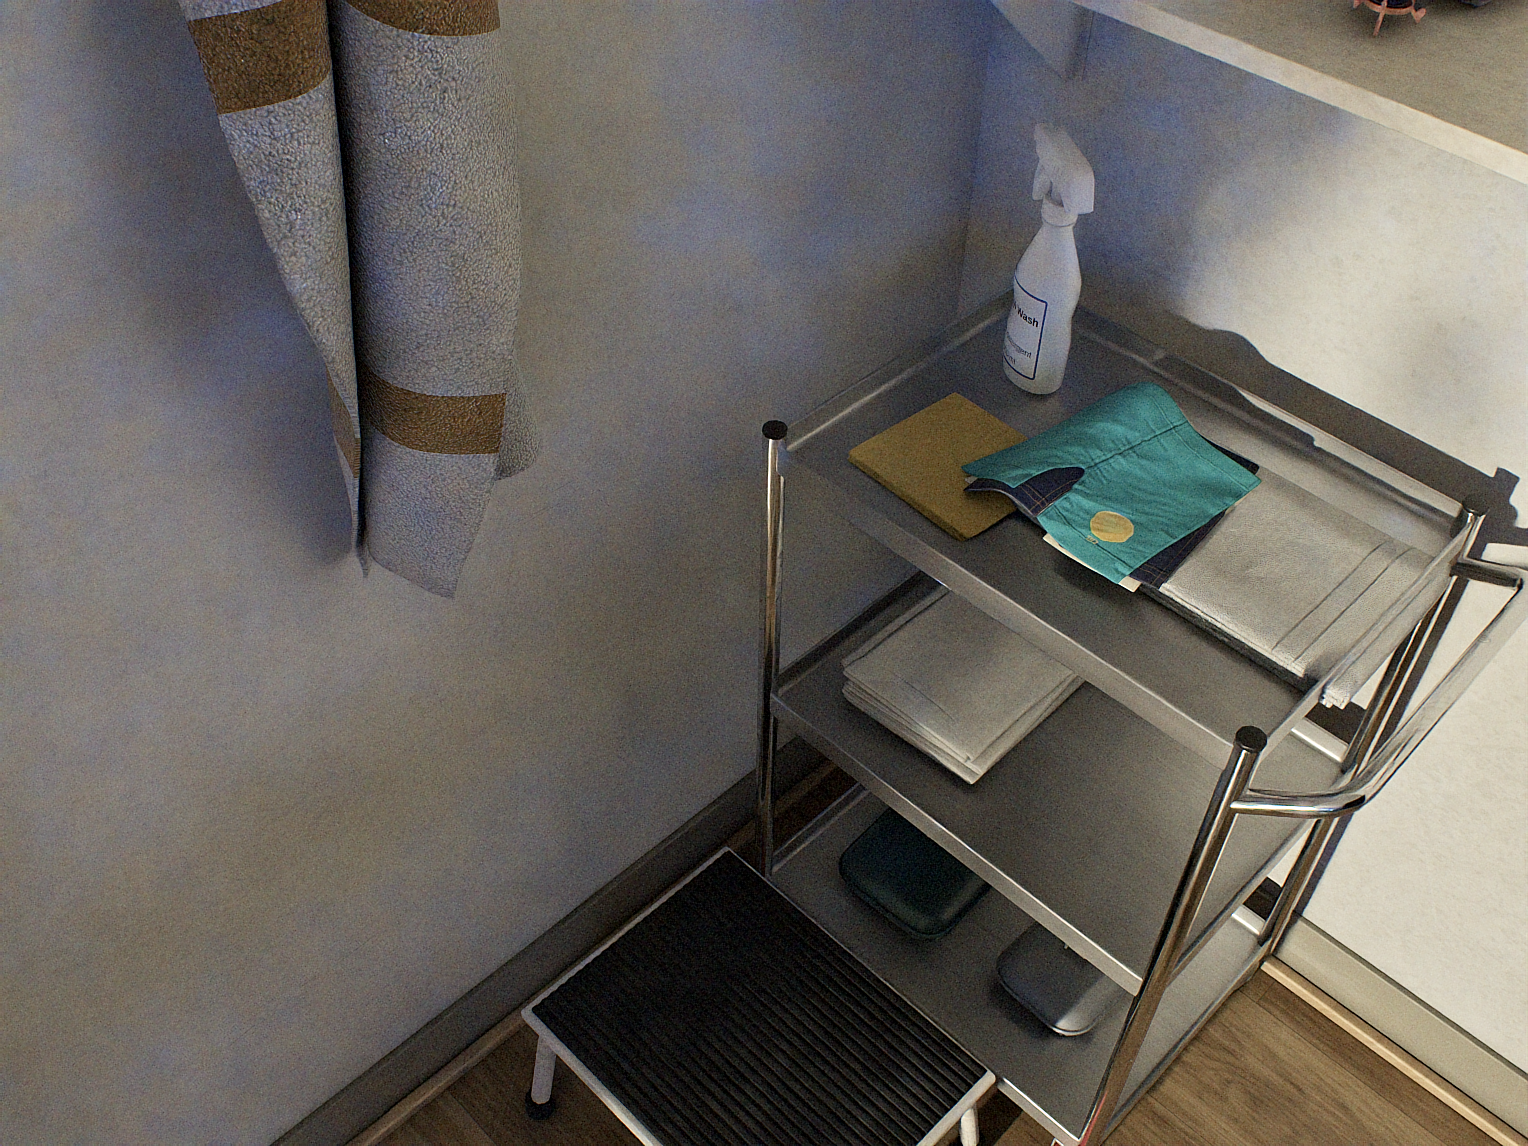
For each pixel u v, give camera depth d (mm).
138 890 1186
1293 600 1159
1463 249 1192
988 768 1450
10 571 946
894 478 1277
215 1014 1344
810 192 1354
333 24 806
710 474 1475
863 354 1566
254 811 1240
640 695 1597
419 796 1400
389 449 1016
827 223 1398
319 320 887
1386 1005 1702
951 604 1569
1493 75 926
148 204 885
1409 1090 1697
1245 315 1382
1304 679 1112
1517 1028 1580
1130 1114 1674
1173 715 1075
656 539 1465
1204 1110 1678
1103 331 1429
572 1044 1500
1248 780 1056
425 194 866
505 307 952
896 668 1504
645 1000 1540
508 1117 1660
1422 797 1518
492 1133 1646
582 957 1789
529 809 1554
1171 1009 1644
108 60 820
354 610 1203
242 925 1307
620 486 1378
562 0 1033
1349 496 1280
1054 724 1515
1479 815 1474
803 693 1539
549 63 1054
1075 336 1442
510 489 1267
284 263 853
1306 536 1212
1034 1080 1582
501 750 1460
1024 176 1492
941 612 1560
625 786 1676
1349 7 994
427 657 1302
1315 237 1286
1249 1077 1708
